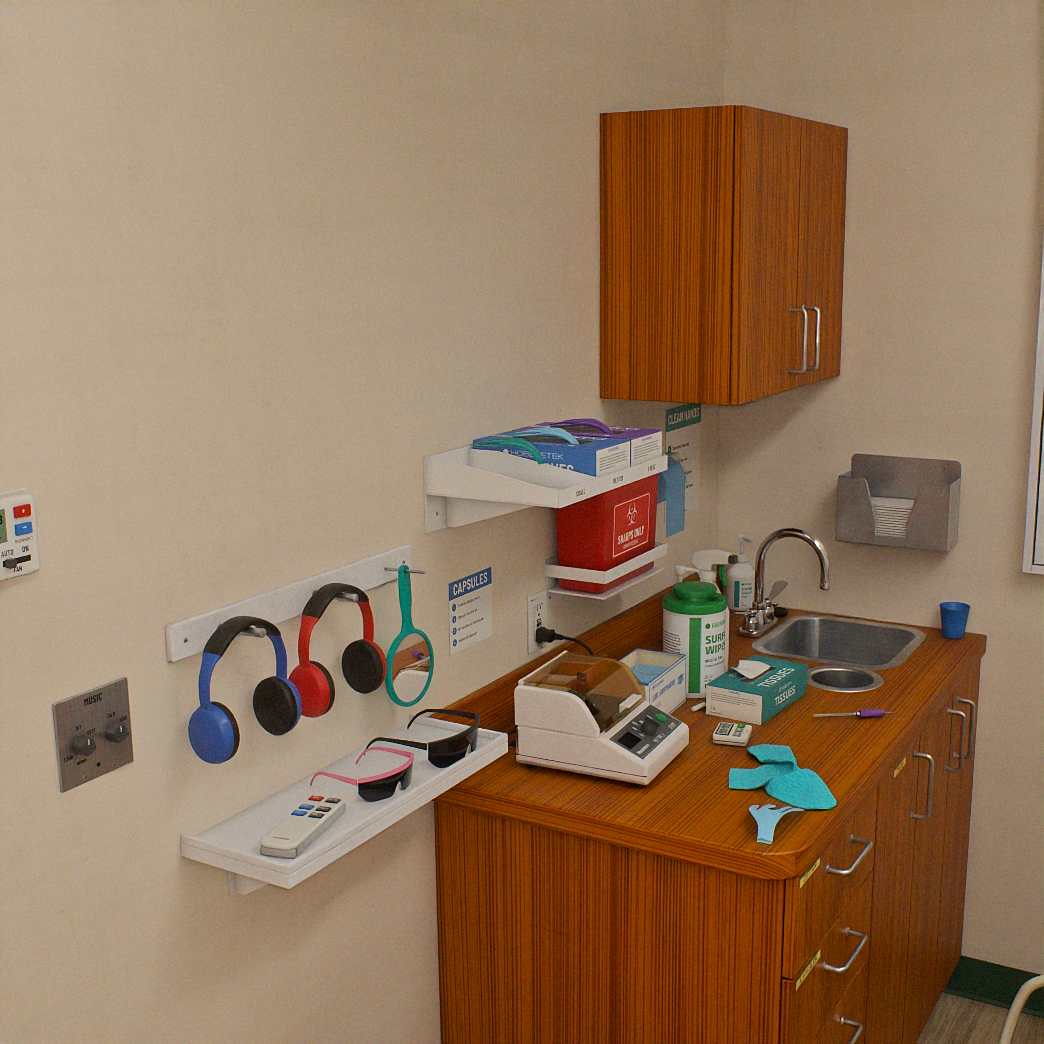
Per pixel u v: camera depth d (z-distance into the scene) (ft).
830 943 7.172
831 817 6.864
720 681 8.396
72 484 5.168
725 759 7.652
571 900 7.246
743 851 6.521
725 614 8.708
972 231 9.504
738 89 10.189
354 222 6.514
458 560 7.615
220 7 5.598
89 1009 5.492
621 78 8.773
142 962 5.734
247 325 5.932
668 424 9.922
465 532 7.651
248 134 5.819
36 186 4.887
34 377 4.964
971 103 9.348
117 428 5.338
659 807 7.017
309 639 6.209
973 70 9.300
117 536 5.392
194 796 5.922
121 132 5.207
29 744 5.103
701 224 8.328
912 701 8.560
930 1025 10.170
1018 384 9.535
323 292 6.362
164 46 5.353
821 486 10.432
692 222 8.356
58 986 5.336
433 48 6.937
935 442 9.915
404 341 6.965
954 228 9.564
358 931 7.107
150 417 5.486
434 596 7.437
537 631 8.422
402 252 6.876
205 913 6.054
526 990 7.522
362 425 6.724
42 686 5.132
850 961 7.106
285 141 6.029
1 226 4.774
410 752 6.564
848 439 10.252
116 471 5.355
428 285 7.104
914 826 8.637
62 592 5.175
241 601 6.026
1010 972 10.344
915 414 9.953
